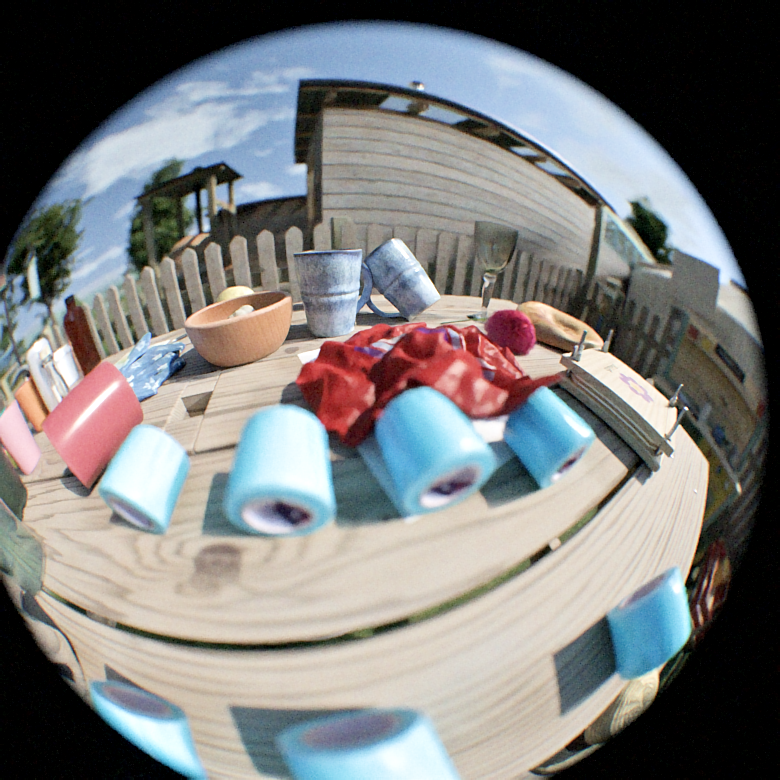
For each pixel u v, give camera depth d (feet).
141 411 0.560
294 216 13.658
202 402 0.783
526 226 5.178
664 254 18.181
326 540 0.402
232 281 2.877
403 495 0.377
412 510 0.409
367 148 3.245
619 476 0.462
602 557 0.309
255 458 0.326
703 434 1.283
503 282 3.936
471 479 0.415
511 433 0.497
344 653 0.252
